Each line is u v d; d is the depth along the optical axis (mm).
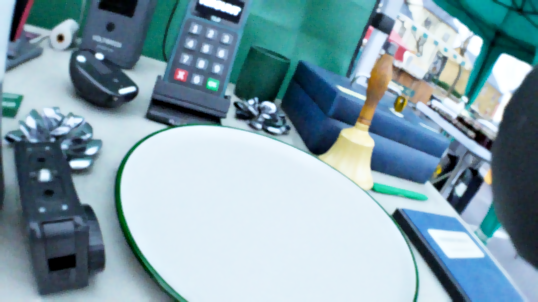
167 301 159
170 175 252
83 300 132
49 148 144
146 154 258
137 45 429
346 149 380
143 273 168
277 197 290
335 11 704
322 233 267
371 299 211
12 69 293
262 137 376
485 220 802
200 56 354
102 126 284
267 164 339
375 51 774
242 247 214
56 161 139
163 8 626
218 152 319
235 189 274
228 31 363
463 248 332
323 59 765
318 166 377
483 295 252
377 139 451
